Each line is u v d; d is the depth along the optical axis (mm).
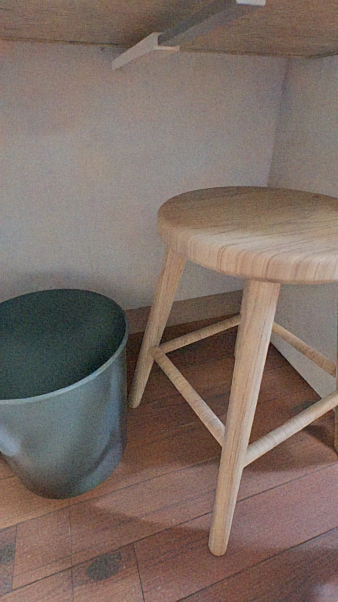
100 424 448
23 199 602
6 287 683
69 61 516
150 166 647
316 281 289
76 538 472
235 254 291
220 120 643
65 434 411
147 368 597
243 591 422
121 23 335
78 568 442
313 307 676
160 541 469
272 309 323
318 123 578
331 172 569
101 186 636
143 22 330
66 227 657
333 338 635
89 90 545
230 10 197
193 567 443
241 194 472
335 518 497
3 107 520
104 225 681
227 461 395
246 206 421
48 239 658
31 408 361
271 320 330
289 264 280
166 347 602
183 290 845
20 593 420
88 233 679
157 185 672
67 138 572
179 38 281
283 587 426
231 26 344
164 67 563
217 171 699
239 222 363
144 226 712
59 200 625
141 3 269
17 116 532
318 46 457
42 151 571
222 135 660
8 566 444
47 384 637
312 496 524
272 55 522
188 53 563
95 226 676
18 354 568
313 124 589
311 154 607
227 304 952
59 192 617
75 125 566
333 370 516
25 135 550
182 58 564
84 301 563
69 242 676
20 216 617
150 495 524
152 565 445
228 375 758
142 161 636
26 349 578
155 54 351
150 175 656
